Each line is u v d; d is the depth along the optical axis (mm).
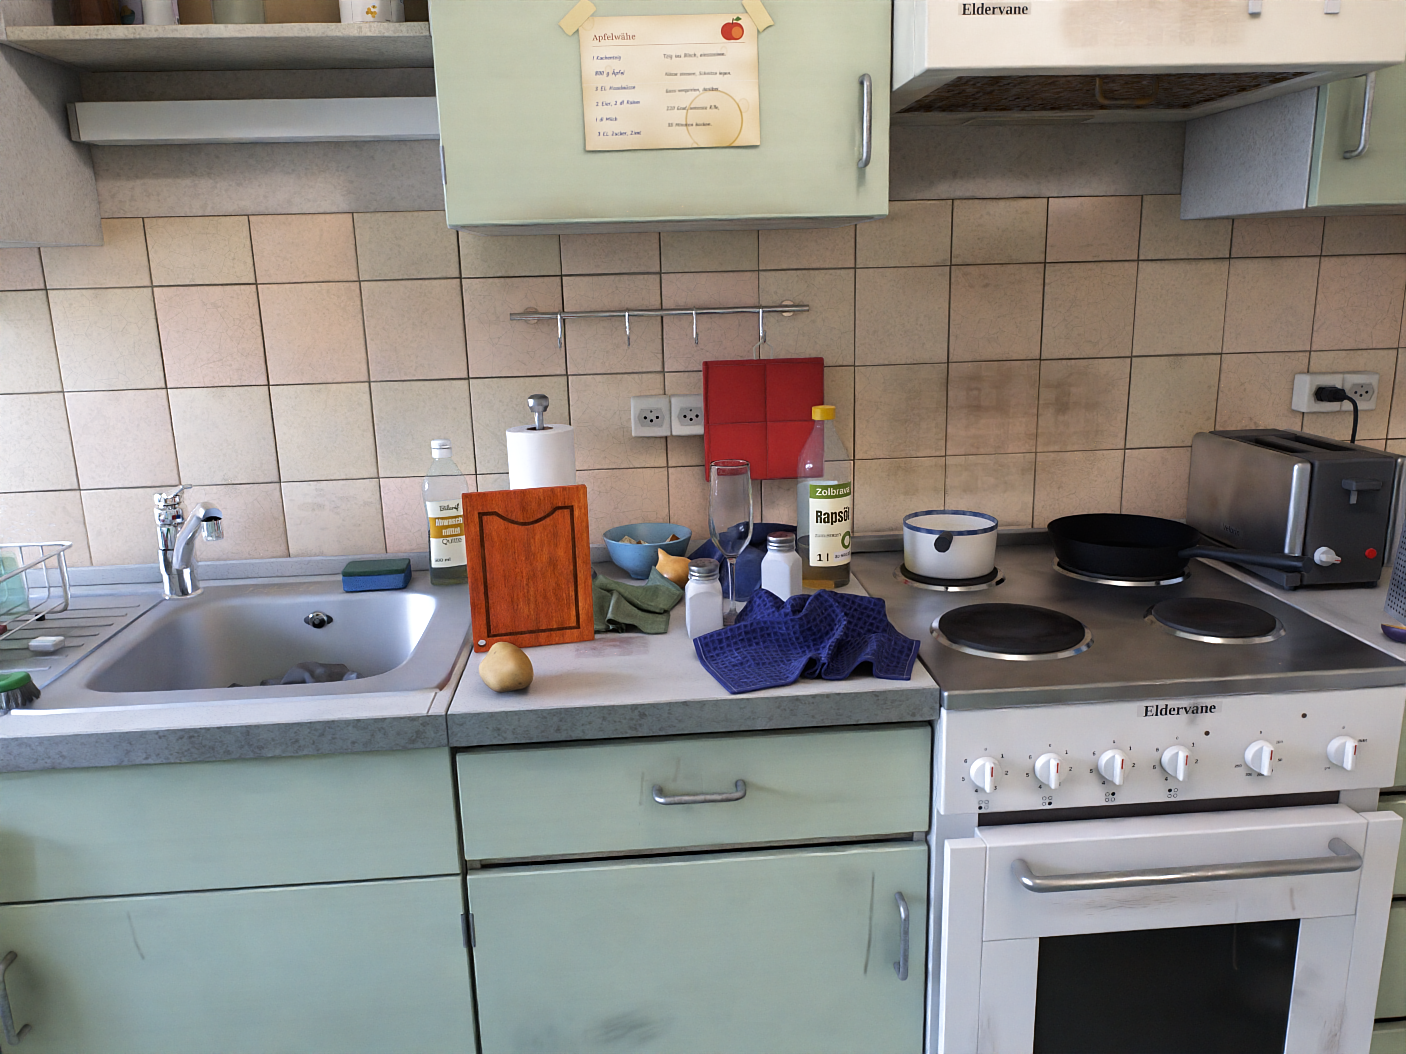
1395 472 1458
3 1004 1181
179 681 1544
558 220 1294
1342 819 1240
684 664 1281
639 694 1194
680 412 1658
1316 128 1352
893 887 1272
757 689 1193
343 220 1592
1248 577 1567
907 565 1604
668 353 1675
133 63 1467
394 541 1711
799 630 1285
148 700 1213
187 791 1175
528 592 1335
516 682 1181
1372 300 1743
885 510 1763
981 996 1251
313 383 1646
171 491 1523
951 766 1205
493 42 1242
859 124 1294
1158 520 1690
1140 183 1675
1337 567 1479
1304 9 1168
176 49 1386
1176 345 1735
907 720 1201
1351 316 1746
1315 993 1287
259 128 1491
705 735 1220
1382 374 1774
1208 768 1231
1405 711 1270
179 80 1536
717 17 1252
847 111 1290
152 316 1603
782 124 1287
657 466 1716
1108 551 1538
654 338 1668
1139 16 1157
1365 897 1260
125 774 1165
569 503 1322
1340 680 1213
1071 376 1734
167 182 1566
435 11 1229
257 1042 1255
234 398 1640
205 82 1539
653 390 1687
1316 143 1353
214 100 1478
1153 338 1729
